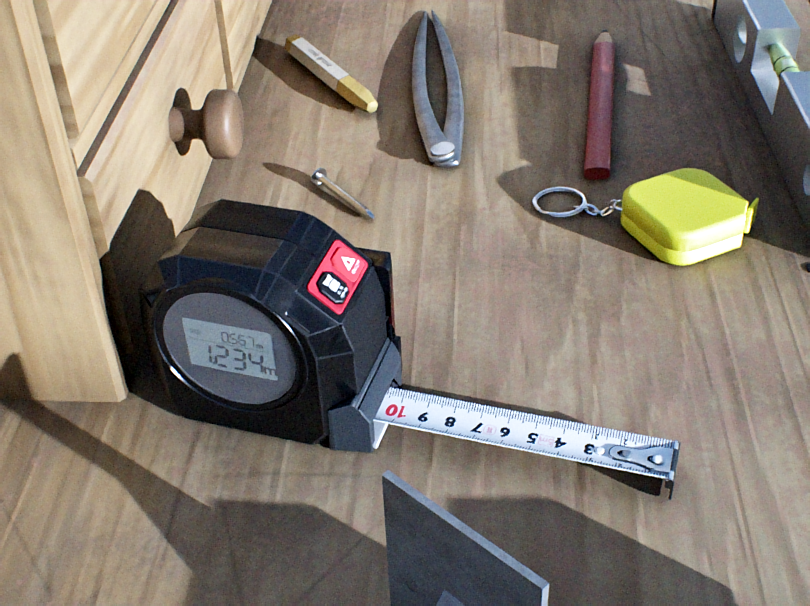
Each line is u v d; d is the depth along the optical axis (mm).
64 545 370
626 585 350
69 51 354
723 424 403
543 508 375
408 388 424
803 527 365
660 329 446
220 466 396
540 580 268
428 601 313
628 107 588
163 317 382
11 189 364
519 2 698
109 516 379
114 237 400
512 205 519
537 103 595
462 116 575
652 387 420
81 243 378
